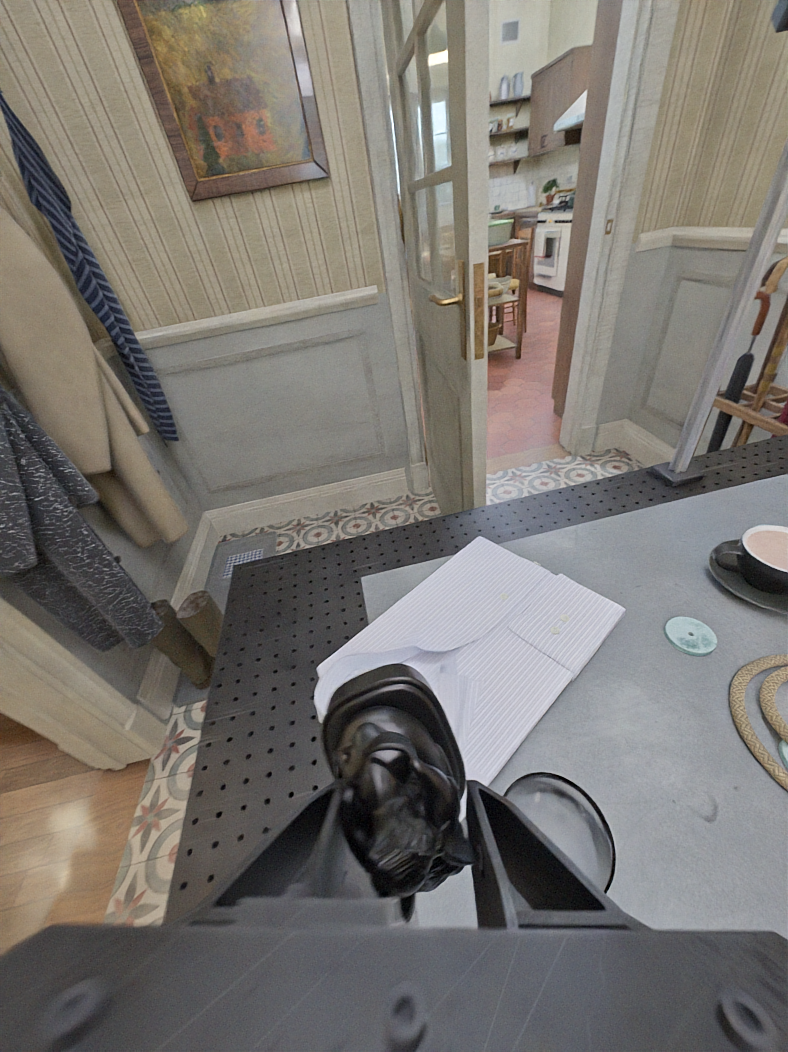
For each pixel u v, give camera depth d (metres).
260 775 0.421
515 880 0.104
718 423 1.303
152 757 1.212
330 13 1.079
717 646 0.457
